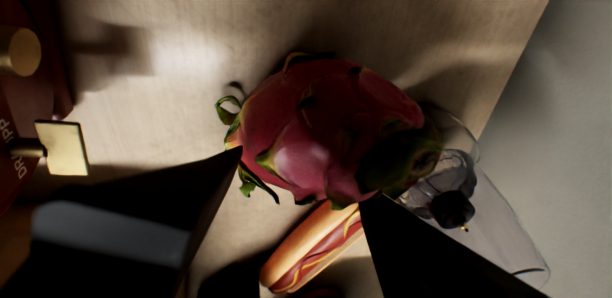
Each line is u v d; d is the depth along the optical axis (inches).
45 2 5.20
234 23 6.27
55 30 5.58
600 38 6.63
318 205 10.07
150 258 2.38
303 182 4.89
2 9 4.13
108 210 2.16
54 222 2.17
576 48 7.13
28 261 2.25
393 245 4.71
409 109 4.05
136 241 2.29
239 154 4.75
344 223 9.03
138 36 6.08
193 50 6.44
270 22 6.39
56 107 6.03
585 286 6.98
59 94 5.97
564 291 7.48
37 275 2.19
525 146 8.51
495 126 9.55
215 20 6.17
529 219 8.43
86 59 6.15
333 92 4.45
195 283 11.47
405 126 3.89
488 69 8.09
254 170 5.77
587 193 6.95
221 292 10.47
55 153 4.79
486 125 9.91
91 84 6.46
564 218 7.47
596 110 6.74
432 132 3.93
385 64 7.45
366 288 14.17
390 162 3.84
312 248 9.60
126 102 6.83
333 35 6.79
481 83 8.32
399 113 4.00
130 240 2.29
